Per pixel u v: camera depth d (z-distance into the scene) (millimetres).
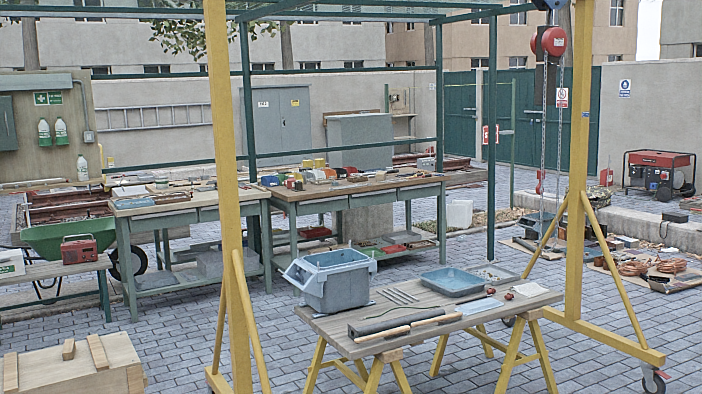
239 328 2595
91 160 4590
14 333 4376
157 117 11027
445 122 12840
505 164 11556
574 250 3559
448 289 3109
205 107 11477
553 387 3274
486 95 11600
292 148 11824
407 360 3753
